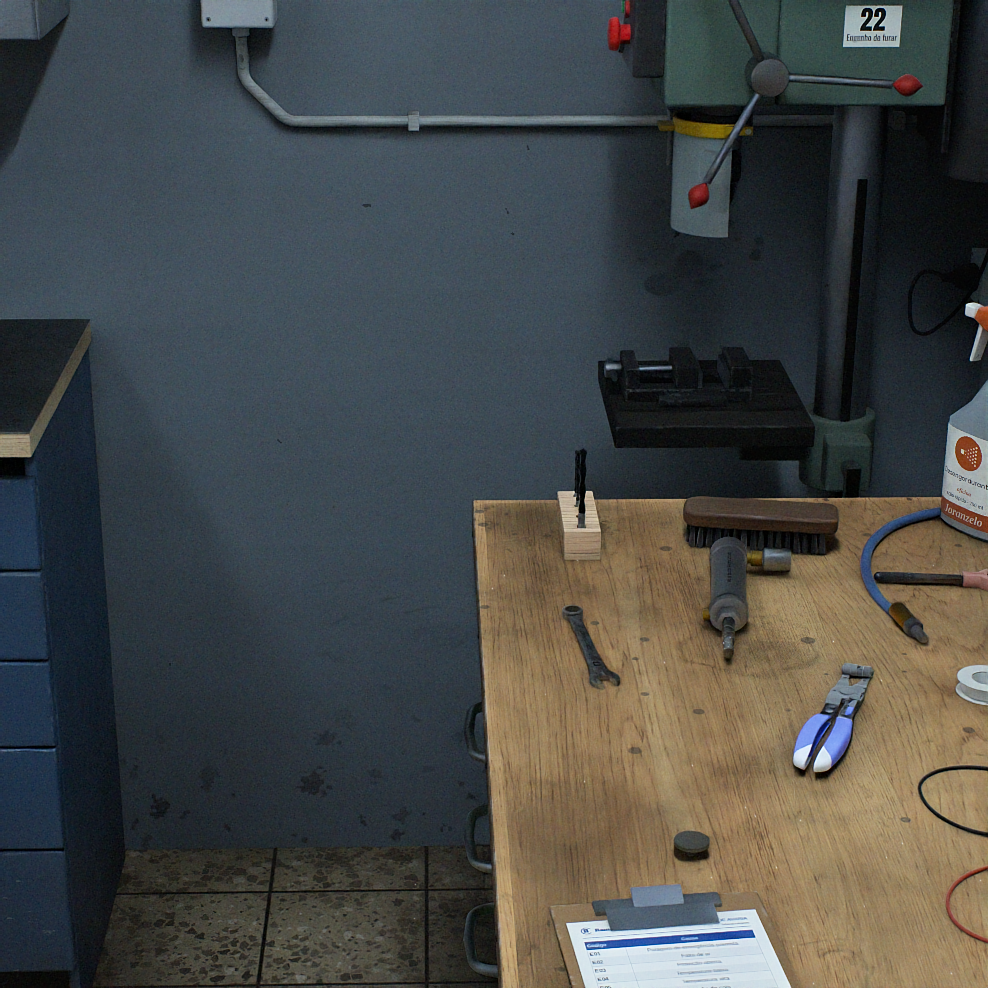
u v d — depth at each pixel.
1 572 2.604
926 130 2.613
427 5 2.826
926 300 3.010
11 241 2.933
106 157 2.892
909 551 2.215
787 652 1.979
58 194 2.910
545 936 1.522
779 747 1.800
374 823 3.313
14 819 2.736
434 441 3.068
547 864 1.617
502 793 1.722
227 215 2.929
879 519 2.301
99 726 3.042
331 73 2.857
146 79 2.852
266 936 3.087
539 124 2.875
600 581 2.136
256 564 3.135
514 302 2.991
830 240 2.636
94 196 2.912
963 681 1.889
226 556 3.128
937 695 1.895
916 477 3.115
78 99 2.860
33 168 2.894
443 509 3.110
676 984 1.459
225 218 2.930
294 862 3.284
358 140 2.894
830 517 2.187
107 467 3.068
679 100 2.501
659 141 2.908
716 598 2.016
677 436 2.597
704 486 3.110
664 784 1.737
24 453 2.515
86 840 2.921
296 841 3.321
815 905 1.564
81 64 2.842
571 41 2.851
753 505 2.219
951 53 2.495
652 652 1.978
